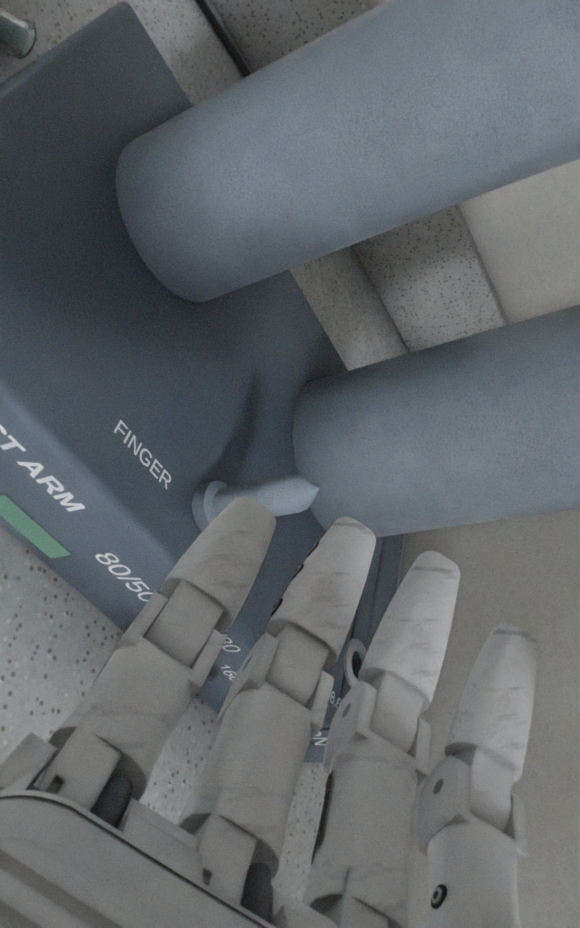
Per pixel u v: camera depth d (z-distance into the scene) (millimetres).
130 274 269
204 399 294
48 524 257
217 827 85
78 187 254
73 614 295
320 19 504
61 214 244
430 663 131
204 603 116
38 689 273
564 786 432
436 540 607
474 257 631
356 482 335
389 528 352
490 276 665
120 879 59
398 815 103
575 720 454
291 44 522
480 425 302
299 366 373
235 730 102
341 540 138
